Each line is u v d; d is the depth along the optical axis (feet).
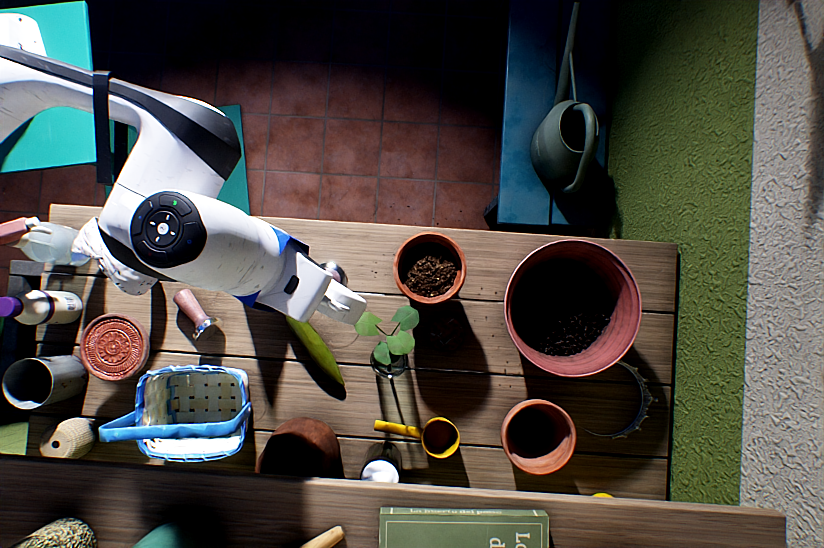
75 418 3.299
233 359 3.392
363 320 2.851
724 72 3.056
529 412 3.330
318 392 3.377
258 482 2.090
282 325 3.398
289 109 6.331
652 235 3.856
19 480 2.102
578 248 3.090
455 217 6.249
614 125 4.755
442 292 3.088
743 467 2.660
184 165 1.765
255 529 2.082
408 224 6.253
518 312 3.327
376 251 3.410
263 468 2.820
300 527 2.080
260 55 6.365
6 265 6.294
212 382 3.365
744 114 2.841
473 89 6.313
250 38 6.376
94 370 3.095
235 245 1.677
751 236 2.715
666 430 3.338
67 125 3.629
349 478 3.349
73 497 2.096
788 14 2.553
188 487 2.092
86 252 3.014
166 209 1.569
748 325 2.693
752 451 2.600
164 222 1.570
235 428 2.682
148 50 6.386
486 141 6.284
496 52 6.329
